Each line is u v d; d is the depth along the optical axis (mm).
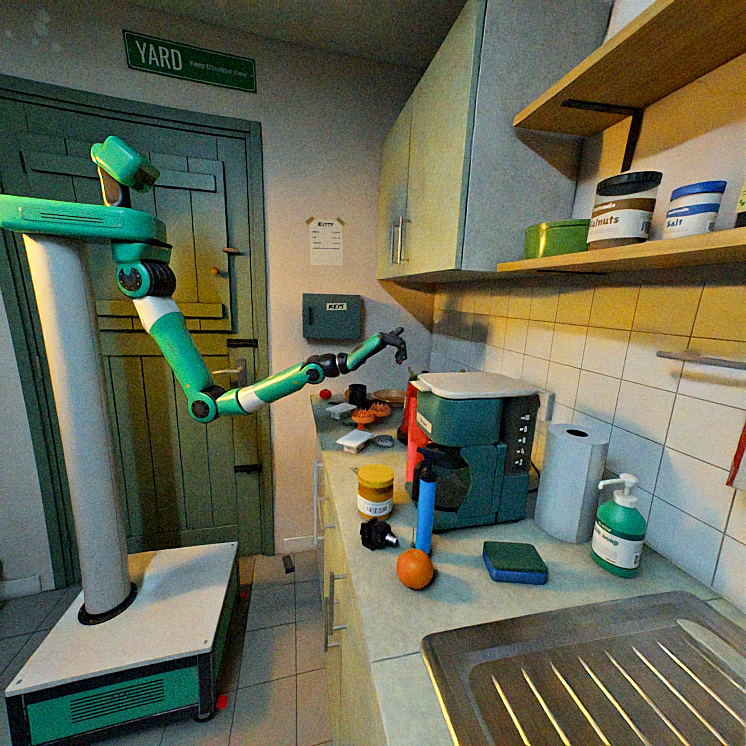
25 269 1347
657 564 663
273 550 1822
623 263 594
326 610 835
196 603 1212
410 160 1136
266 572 1721
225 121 1370
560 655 492
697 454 626
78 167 1288
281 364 1634
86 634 1114
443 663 467
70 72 1258
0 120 1250
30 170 1275
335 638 930
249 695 1214
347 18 1252
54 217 871
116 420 1540
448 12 1218
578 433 730
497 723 414
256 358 1603
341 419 1363
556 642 506
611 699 445
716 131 610
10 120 1255
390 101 1497
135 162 906
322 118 1453
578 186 872
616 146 777
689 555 645
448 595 572
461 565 637
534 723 417
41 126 1274
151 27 1279
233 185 1436
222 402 1028
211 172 1392
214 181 1387
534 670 471
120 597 1188
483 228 845
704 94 628
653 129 704
